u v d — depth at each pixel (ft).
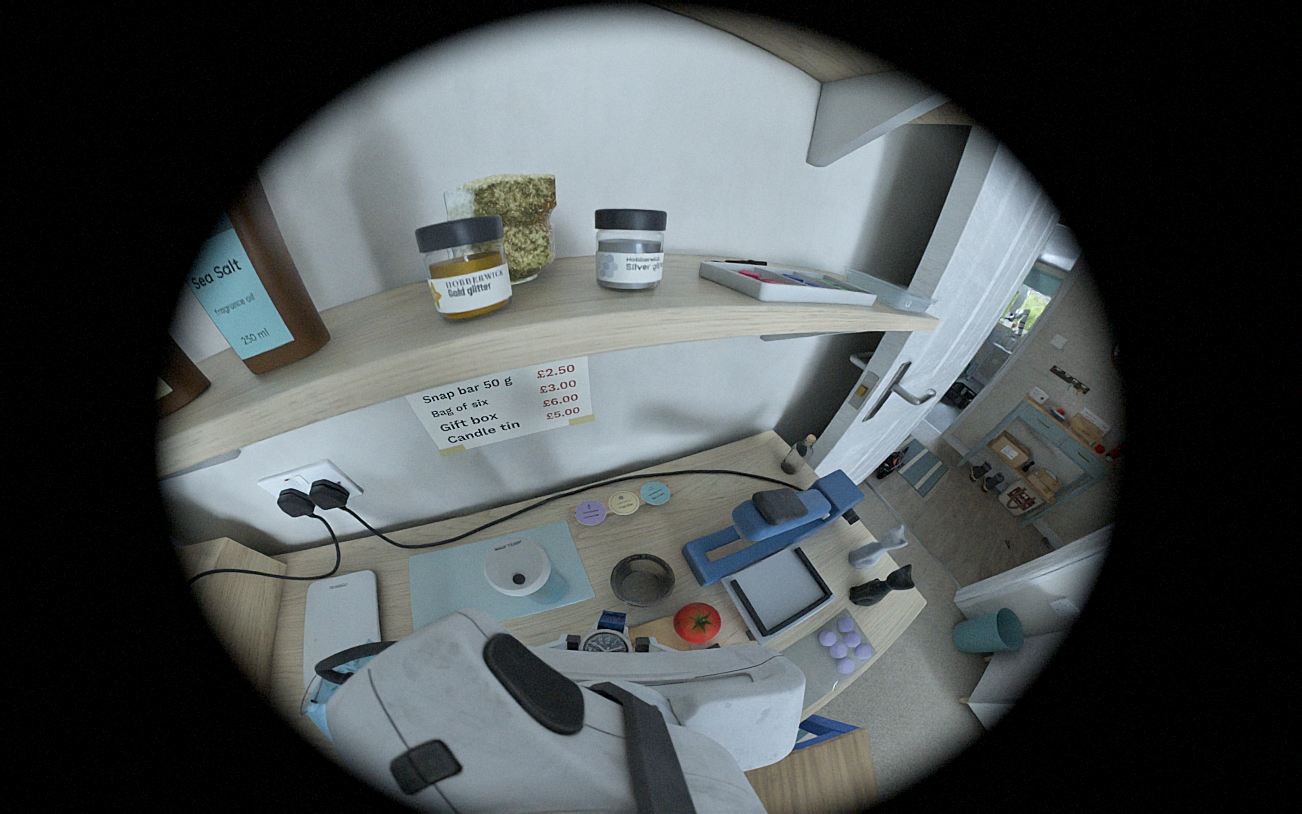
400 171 0.374
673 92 0.421
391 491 1.103
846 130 0.478
